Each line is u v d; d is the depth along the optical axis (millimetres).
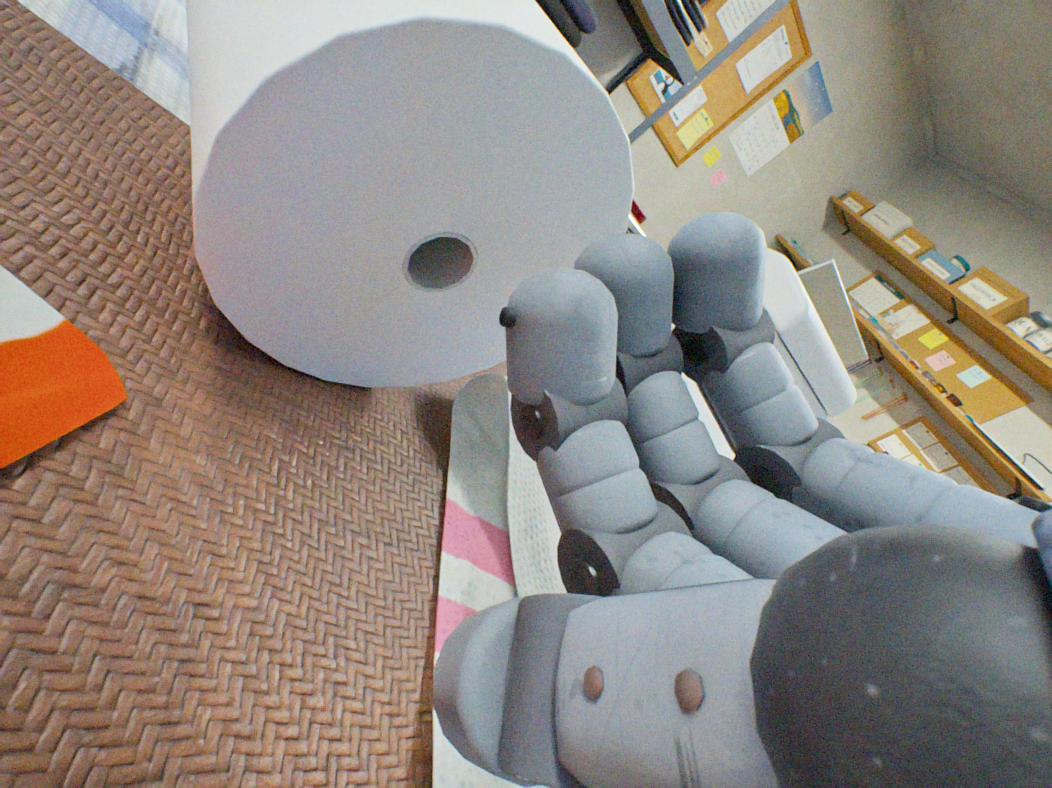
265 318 86
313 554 82
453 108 67
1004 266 2201
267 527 78
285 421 92
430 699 84
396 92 63
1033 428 1915
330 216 74
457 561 106
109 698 54
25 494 58
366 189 73
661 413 73
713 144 2372
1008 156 2162
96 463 65
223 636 65
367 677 77
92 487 63
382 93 62
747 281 72
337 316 92
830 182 2633
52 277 74
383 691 78
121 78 110
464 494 121
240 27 66
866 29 2120
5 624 51
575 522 62
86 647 55
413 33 58
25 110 87
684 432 72
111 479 65
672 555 56
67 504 60
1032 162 2066
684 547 57
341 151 67
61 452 63
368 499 98
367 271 85
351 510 93
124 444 69
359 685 75
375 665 79
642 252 69
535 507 130
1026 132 1994
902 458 2133
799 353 468
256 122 61
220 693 61
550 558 127
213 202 67
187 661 61
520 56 64
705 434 74
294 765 63
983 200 2371
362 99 62
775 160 2487
